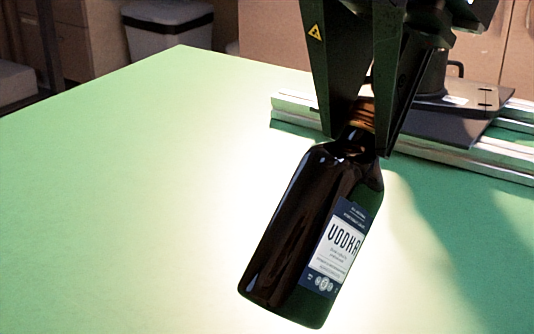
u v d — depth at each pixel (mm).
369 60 405
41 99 2363
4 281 519
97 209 614
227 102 845
